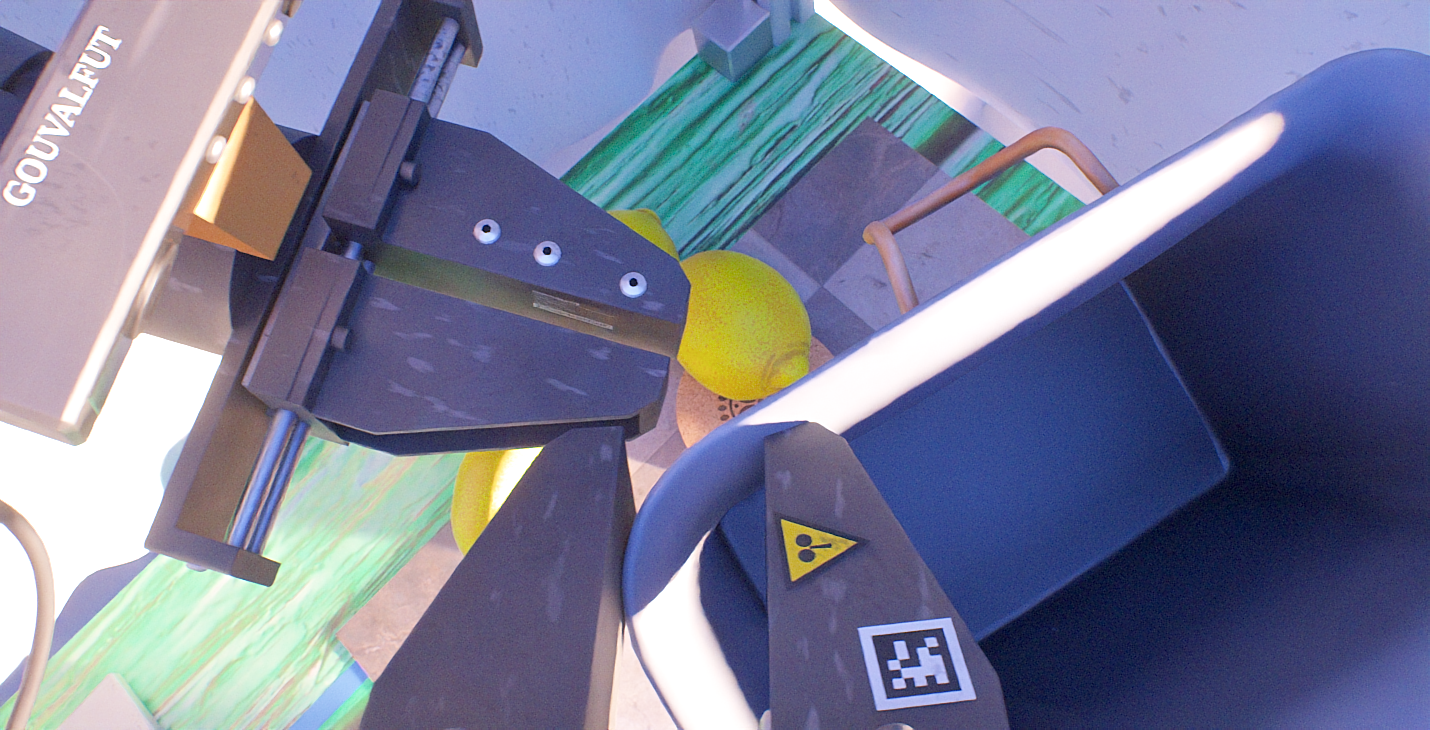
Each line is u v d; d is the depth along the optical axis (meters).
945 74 0.658
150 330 0.228
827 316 0.611
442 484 0.607
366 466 0.617
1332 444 0.284
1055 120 0.604
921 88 0.660
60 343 0.148
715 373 0.542
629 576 0.184
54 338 0.147
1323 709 0.207
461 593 0.166
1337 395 0.271
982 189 0.629
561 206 0.235
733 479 0.195
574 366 0.223
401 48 0.256
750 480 0.200
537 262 0.230
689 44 0.769
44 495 0.522
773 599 0.161
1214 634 0.251
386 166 0.228
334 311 0.216
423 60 0.251
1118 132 0.556
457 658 0.156
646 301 0.229
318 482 0.617
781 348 0.535
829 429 0.200
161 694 0.583
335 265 0.219
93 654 0.597
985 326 0.201
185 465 0.210
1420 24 0.377
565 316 0.243
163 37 0.162
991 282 0.193
